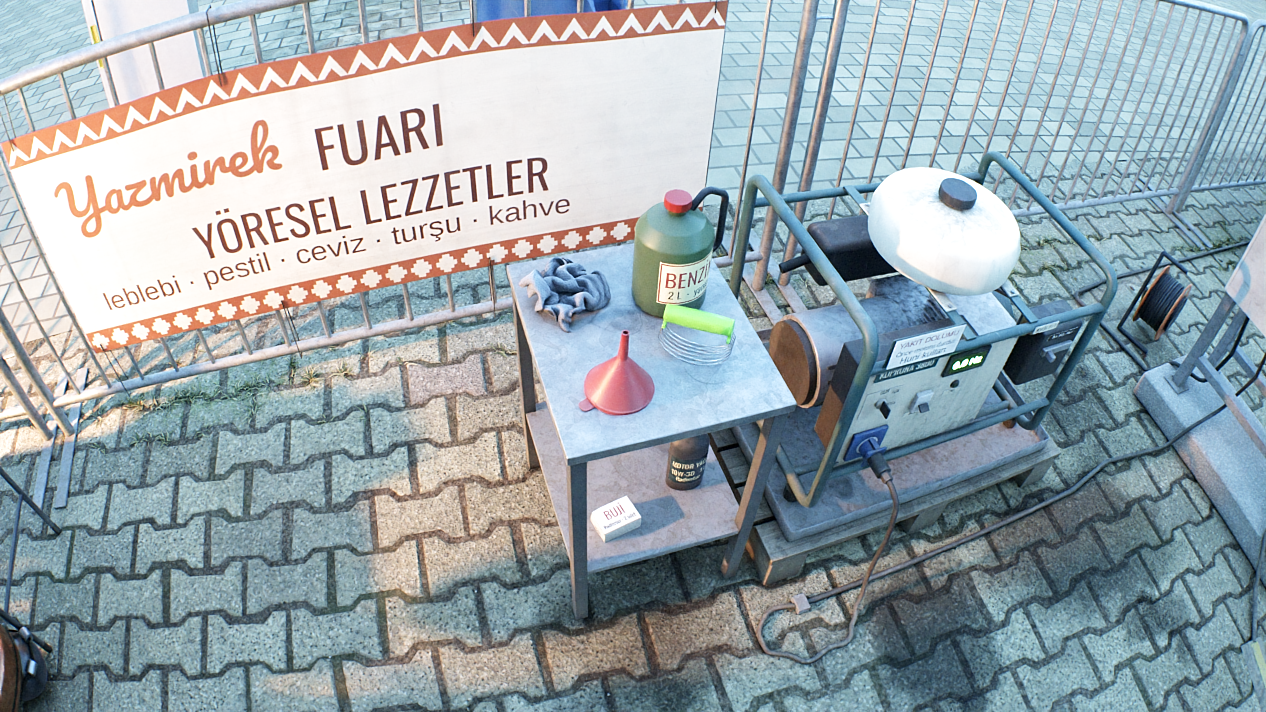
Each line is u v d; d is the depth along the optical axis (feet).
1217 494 5.973
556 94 5.434
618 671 4.993
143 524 5.337
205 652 4.680
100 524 5.258
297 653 4.804
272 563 5.300
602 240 6.579
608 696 4.855
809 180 6.920
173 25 3.961
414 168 5.444
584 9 7.886
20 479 5.393
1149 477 6.324
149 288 5.173
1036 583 5.532
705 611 5.348
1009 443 6.040
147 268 5.049
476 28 4.849
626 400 3.973
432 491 5.928
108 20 7.447
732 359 4.311
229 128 4.626
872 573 5.611
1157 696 4.696
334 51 4.570
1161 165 11.010
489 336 7.145
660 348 4.337
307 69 4.578
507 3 7.863
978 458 5.918
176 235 4.986
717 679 4.981
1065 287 8.290
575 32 5.128
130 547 5.165
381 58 4.741
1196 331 7.919
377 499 5.815
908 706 4.822
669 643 5.155
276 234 5.363
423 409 6.491
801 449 5.917
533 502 5.921
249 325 7.041
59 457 5.654
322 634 4.942
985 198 4.929
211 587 5.057
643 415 3.995
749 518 4.946
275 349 6.174
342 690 4.671
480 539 5.661
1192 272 8.832
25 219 4.317
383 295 7.452
